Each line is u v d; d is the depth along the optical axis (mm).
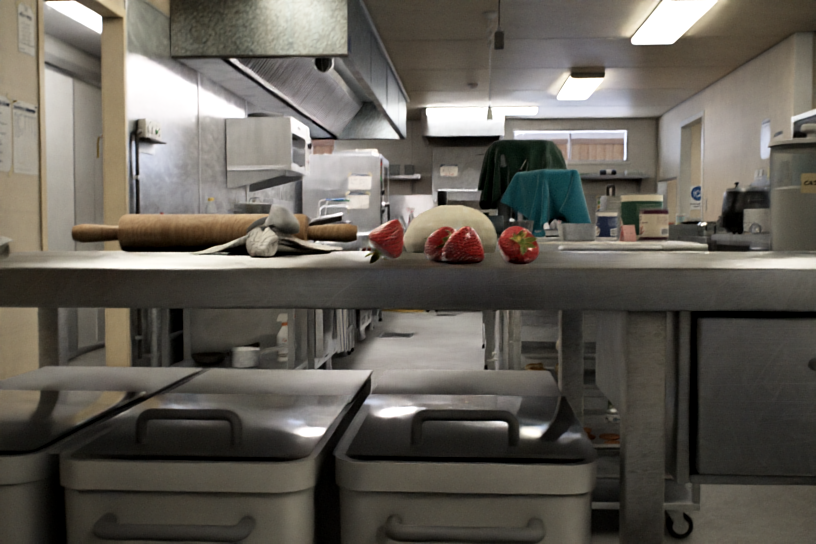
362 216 8826
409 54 7229
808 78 6440
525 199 5756
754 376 863
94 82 7158
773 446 865
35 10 3556
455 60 7482
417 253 1452
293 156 6821
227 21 5111
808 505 3148
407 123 11417
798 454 863
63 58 6743
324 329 5259
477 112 10240
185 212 5420
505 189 6168
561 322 1538
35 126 3556
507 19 6042
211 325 5236
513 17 5986
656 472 892
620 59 7442
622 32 6436
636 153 11256
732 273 848
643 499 894
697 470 875
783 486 3383
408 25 6216
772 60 6946
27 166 3492
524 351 3007
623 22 6130
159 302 884
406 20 6069
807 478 882
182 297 882
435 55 7271
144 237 1524
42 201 3601
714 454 868
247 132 6281
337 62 7447
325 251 1422
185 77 5414
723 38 6638
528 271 860
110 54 4454
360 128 9674
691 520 2803
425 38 6632
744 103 7655
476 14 5903
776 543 2763
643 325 886
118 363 4522
